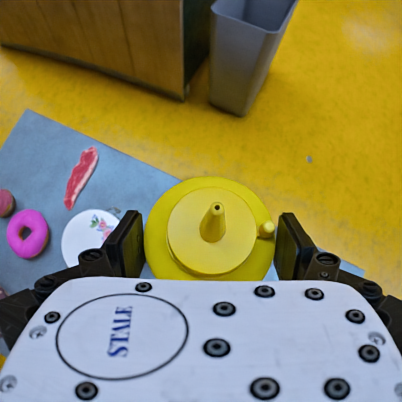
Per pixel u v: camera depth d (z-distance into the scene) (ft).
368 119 5.407
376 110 5.490
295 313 0.219
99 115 5.130
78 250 1.220
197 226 0.437
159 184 1.913
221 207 0.335
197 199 0.450
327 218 4.835
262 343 0.185
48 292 0.306
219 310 0.222
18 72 5.390
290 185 4.947
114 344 0.181
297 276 0.386
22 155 1.927
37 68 5.413
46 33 4.477
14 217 1.696
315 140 5.189
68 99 5.207
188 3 3.080
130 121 5.116
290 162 5.051
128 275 0.409
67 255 1.214
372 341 0.185
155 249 0.480
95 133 5.037
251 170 4.979
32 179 1.885
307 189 4.945
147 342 0.186
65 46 4.759
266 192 4.897
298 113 5.314
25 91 5.251
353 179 5.041
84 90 5.265
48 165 1.915
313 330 0.197
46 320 0.202
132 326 0.203
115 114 5.144
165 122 5.134
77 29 4.090
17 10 3.879
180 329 0.201
